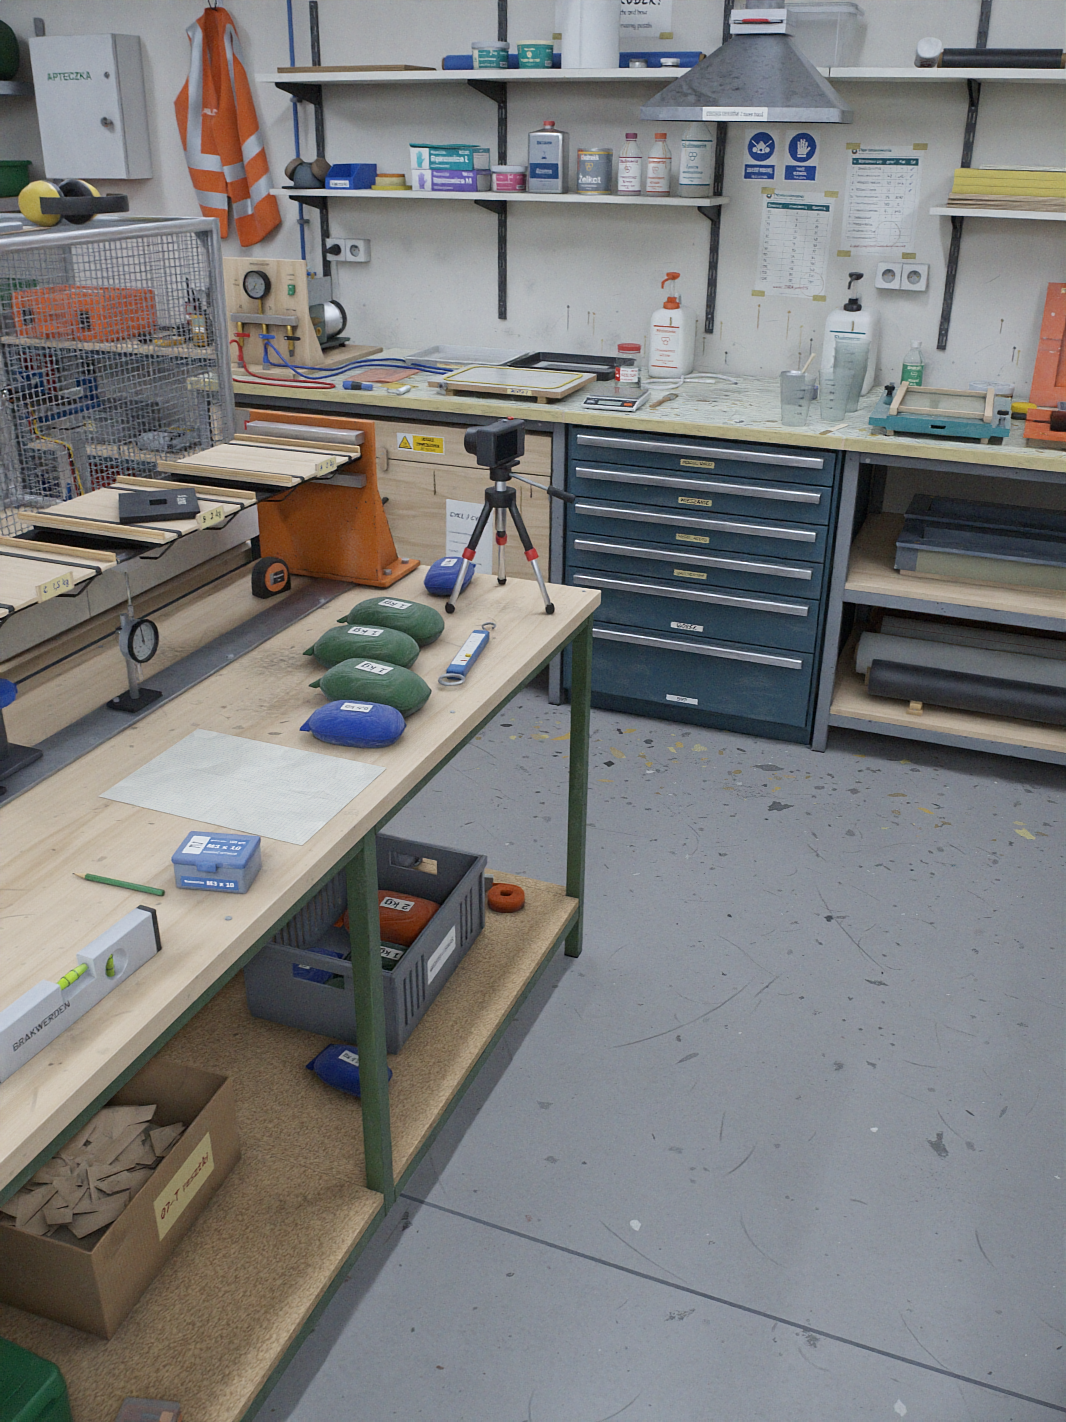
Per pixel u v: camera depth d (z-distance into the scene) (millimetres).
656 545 3353
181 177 4314
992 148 3340
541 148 3618
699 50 3524
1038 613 3050
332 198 4131
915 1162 2050
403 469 3581
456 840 2984
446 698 1816
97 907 1321
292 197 3961
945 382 3624
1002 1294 1810
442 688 1849
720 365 3857
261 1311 1608
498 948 2342
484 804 3145
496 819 3077
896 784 3255
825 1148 2080
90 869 1389
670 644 3426
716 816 3097
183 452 2279
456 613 2136
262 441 2144
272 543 2292
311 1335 1744
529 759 3371
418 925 2289
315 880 1416
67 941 1265
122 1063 1125
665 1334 1750
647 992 2461
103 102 4148
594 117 3709
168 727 1722
